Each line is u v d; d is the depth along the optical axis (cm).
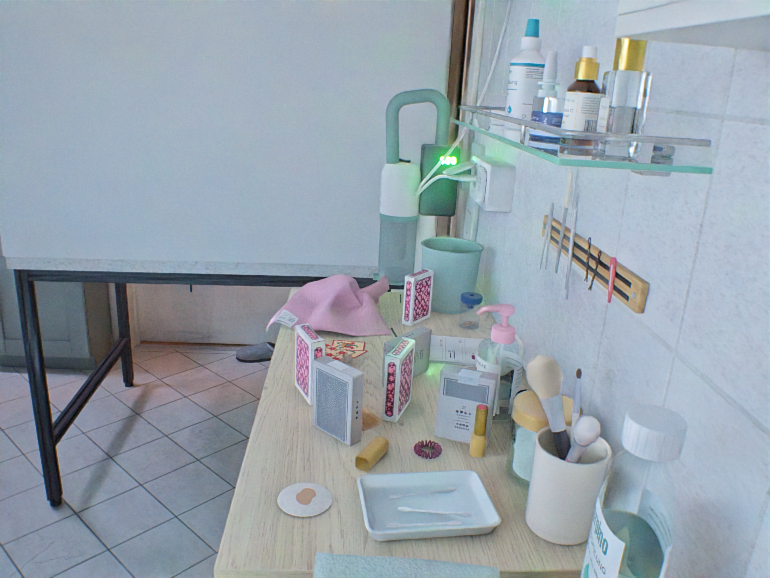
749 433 44.0
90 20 139.4
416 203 138.9
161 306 288.8
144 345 290.4
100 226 154.3
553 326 87.2
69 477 193.8
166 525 176.1
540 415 67.4
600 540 43.7
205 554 166.2
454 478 69.0
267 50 145.0
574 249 77.4
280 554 57.7
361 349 103.0
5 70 141.0
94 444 212.0
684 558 51.6
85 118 146.0
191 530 175.0
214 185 153.7
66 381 253.4
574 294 79.7
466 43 238.5
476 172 123.5
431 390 90.8
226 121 149.2
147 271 159.6
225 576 55.8
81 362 263.1
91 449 209.1
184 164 151.5
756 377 43.5
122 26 140.5
